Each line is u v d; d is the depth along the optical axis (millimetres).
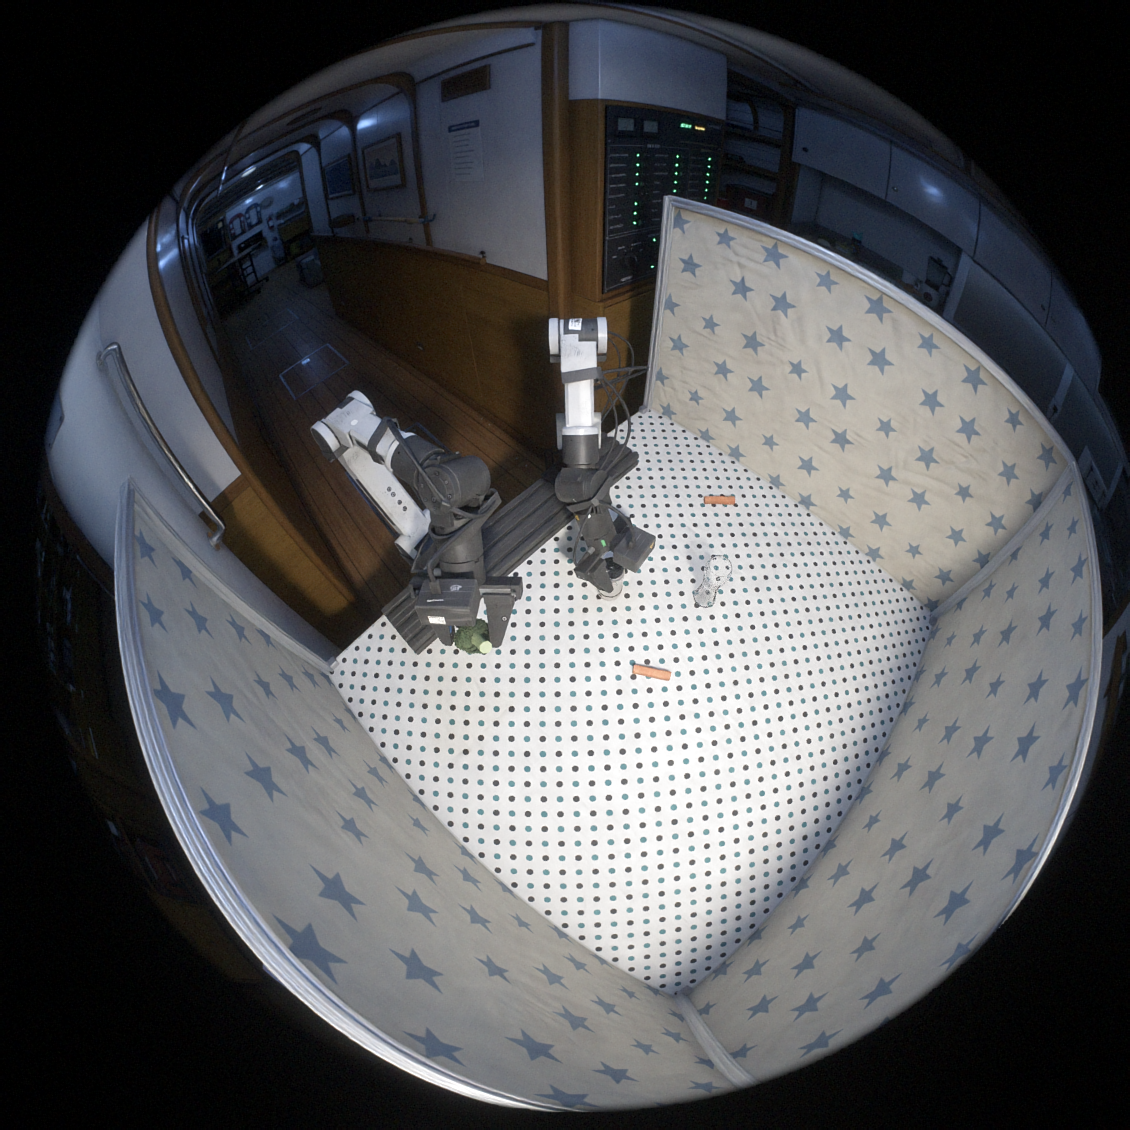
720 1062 159
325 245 2311
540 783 718
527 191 966
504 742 757
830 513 984
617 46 393
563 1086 83
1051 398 1065
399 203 1384
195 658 306
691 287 838
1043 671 302
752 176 2120
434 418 2244
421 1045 90
